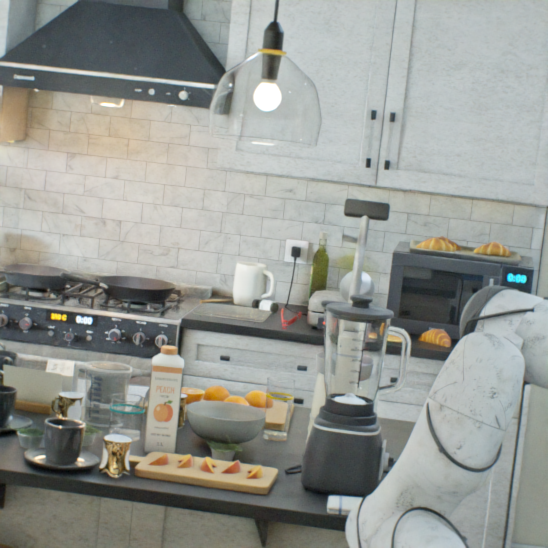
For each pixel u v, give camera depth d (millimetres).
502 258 5593
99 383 3839
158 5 5765
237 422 3741
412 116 5634
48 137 6162
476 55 5581
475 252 5784
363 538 2107
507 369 2054
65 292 5637
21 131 6111
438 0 5577
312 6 5637
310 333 5495
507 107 5587
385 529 2069
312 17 5641
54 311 5582
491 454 2068
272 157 5710
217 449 3626
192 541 3733
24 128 6145
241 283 5910
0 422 3709
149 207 6141
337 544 3688
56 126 6153
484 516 5497
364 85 5644
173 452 3655
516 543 6102
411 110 5632
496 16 5557
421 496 2105
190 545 3735
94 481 3376
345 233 6052
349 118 5664
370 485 3460
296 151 5703
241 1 5661
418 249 5618
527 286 5555
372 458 3454
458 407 2048
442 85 5608
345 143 5676
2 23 5785
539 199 5601
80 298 5802
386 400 5490
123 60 5635
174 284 5752
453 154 5630
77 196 6173
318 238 6068
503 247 5764
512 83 5575
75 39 5695
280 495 3421
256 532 3710
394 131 5642
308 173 5699
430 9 5584
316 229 6065
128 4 5779
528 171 5602
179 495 3348
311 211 6059
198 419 3760
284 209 6072
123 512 3738
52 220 6198
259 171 5721
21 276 5639
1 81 5658
